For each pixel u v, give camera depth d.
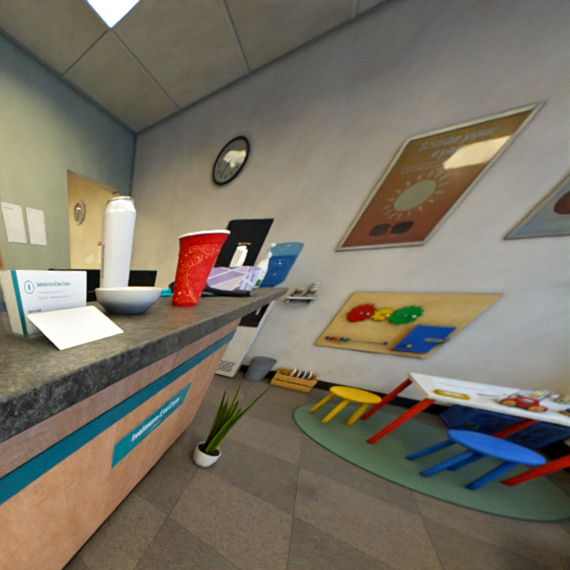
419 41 1.216
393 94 1.327
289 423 1.703
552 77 1.058
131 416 0.566
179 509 1.086
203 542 0.949
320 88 1.480
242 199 1.980
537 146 1.140
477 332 1.489
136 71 1.606
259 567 0.863
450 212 1.364
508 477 1.212
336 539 0.949
